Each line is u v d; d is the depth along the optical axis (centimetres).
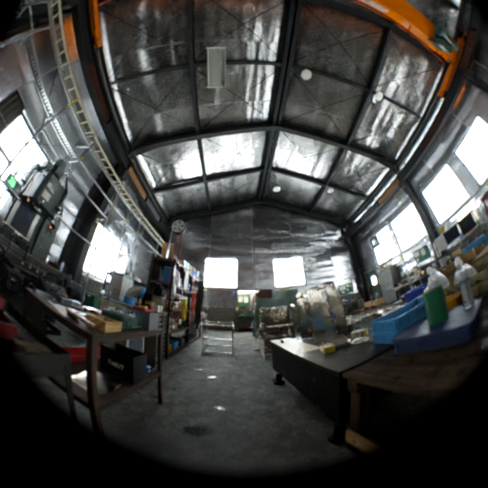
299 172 943.9
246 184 1043.6
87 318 46.3
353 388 32.6
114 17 234.7
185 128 647.5
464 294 26.1
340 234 1051.5
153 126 585.7
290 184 1031.6
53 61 145.2
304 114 695.3
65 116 245.0
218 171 890.8
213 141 742.6
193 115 616.9
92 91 280.8
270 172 973.4
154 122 574.7
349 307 683.5
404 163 604.3
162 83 478.7
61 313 36.6
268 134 811.6
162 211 934.3
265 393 92.6
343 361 57.4
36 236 133.5
